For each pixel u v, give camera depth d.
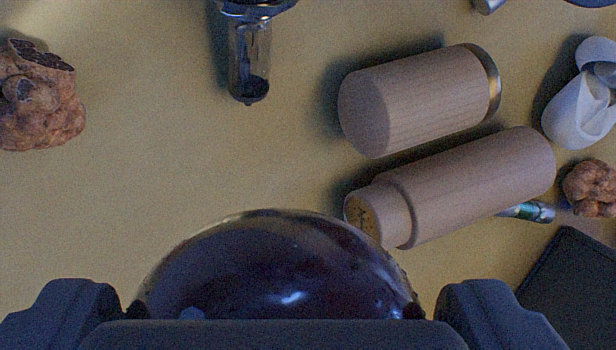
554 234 0.478
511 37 0.383
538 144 0.379
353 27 0.326
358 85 0.313
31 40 0.255
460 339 0.058
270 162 0.331
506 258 0.460
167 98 0.291
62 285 0.121
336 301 0.111
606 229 0.510
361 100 0.311
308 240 0.118
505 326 0.111
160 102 0.290
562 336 0.446
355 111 0.314
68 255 0.295
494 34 0.375
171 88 0.290
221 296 0.111
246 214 0.127
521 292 0.478
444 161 0.360
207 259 0.117
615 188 0.443
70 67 0.247
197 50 0.290
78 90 0.271
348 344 0.056
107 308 0.125
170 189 0.309
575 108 0.395
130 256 0.311
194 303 0.111
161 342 0.056
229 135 0.314
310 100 0.329
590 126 0.421
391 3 0.332
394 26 0.338
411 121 0.312
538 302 0.466
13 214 0.276
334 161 0.351
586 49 0.396
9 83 0.228
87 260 0.301
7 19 0.248
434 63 0.324
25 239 0.283
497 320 0.113
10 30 0.250
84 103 0.274
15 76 0.230
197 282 0.114
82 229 0.294
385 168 0.372
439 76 0.320
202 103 0.301
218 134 0.311
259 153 0.326
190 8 0.281
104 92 0.276
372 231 0.342
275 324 0.059
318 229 0.122
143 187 0.301
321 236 0.120
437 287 0.434
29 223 0.281
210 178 0.317
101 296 0.122
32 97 0.230
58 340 0.107
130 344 0.055
